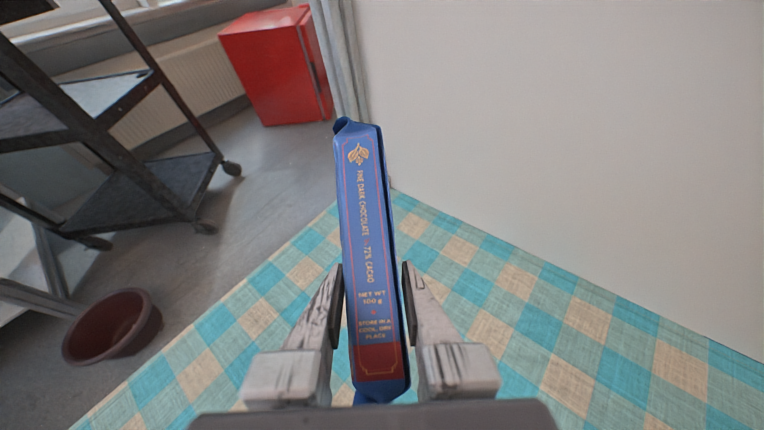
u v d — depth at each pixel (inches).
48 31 56.97
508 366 9.16
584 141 7.50
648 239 8.17
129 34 41.91
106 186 56.98
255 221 55.88
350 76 10.73
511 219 11.30
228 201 61.11
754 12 4.51
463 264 11.95
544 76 7.08
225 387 9.62
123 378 37.67
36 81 29.03
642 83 5.96
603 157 7.46
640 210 7.76
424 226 13.62
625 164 7.23
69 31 56.81
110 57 63.36
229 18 78.83
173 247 53.36
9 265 42.10
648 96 6.04
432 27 8.10
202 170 57.23
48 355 41.05
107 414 9.44
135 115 68.70
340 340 10.30
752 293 7.34
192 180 55.15
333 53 9.98
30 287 35.77
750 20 4.58
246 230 54.42
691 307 8.75
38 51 55.05
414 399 8.81
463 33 7.65
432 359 2.50
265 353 2.58
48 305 37.20
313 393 2.33
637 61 5.78
